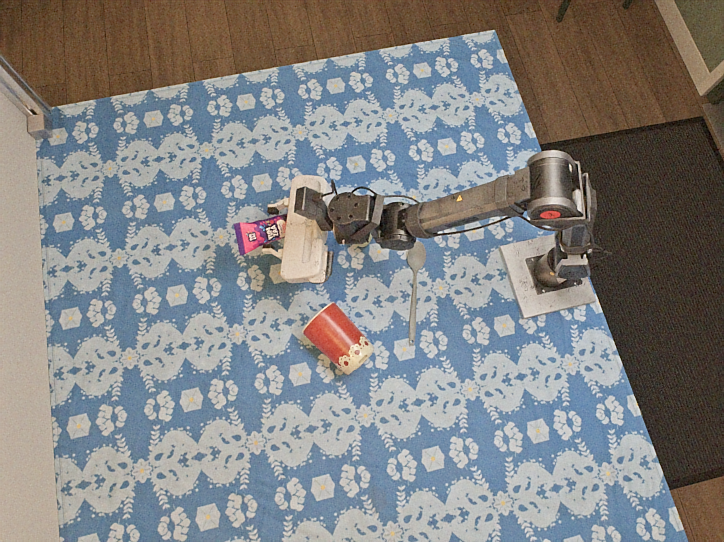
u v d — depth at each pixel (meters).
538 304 1.074
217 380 1.020
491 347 1.060
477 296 1.091
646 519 0.971
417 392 1.027
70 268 1.077
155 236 1.105
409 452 0.993
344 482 0.972
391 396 1.023
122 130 1.179
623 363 1.954
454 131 1.210
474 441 1.003
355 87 1.237
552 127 2.263
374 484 0.973
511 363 1.051
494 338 1.066
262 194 1.144
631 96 2.328
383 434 1.001
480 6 2.451
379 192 1.156
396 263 1.107
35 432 0.924
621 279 2.056
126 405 0.999
